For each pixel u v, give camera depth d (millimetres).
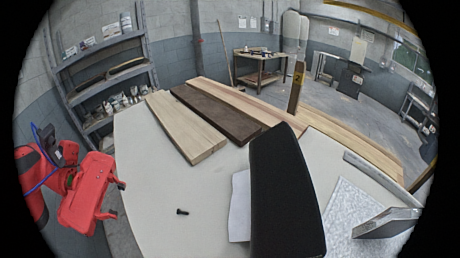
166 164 369
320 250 83
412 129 1388
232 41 2440
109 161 240
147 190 299
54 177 108
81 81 1071
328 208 227
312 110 1312
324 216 215
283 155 212
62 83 839
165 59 1822
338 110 2137
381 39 1622
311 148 387
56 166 112
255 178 227
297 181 163
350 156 329
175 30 1667
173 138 418
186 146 388
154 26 1433
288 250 107
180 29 1706
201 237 217
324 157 352
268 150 246
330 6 2376
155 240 201
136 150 413
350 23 2168
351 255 117
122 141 451
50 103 571
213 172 347
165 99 652
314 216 116
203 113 523
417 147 933
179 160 381
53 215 244
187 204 276
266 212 167
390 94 2082
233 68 2821
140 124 537
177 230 226
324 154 361
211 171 350
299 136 408
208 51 2237
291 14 2546
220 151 404
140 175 334
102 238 601
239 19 2241
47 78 506
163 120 501
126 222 837
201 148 380
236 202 269
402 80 1524
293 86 782
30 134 254
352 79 2402
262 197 190
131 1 1000
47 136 88
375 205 181
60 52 637
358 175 275
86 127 1092
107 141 1494
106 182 215
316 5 2714
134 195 283
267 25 2626
